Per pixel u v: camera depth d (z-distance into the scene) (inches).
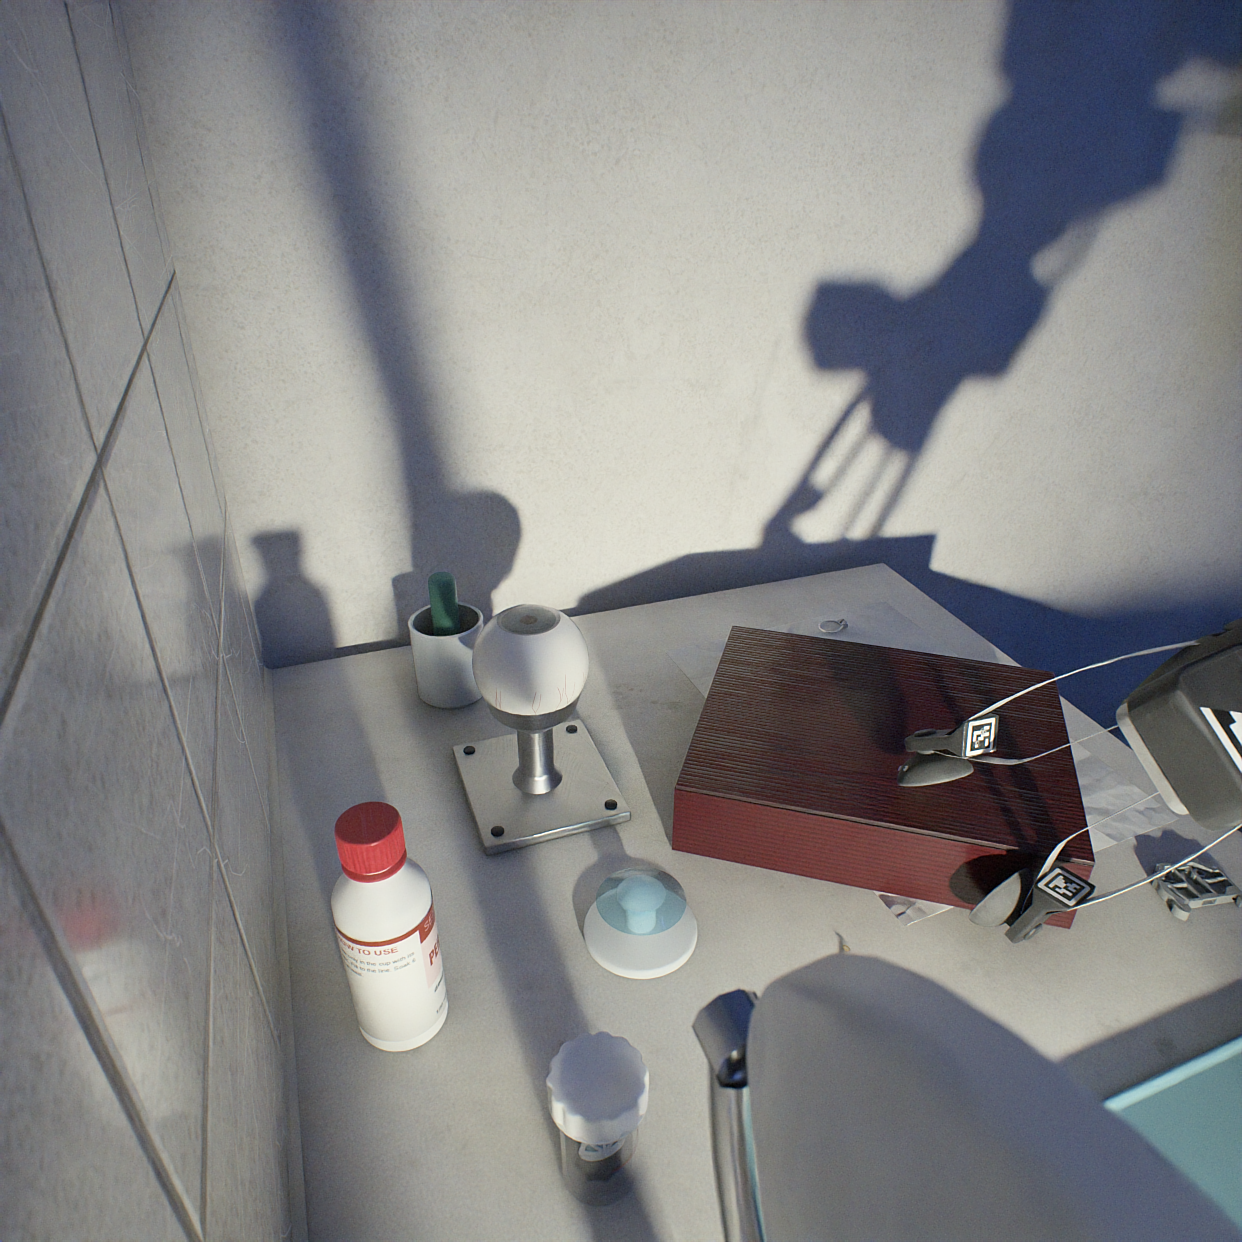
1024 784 19.84
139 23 19.59
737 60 24.20
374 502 26.76
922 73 26.05
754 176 25.89
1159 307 33.26
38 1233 5.12
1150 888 19.82
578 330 26.34
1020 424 33.69
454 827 21.49
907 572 35.34
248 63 20.63
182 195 21.45
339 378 24.73
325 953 18.31
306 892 19.71
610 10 22.61
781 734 21.38
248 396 24.15
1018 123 27.82
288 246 22.76
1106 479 36.63
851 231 27.71
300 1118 15.31
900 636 29.04
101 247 12.56
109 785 8.42
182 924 10.34
